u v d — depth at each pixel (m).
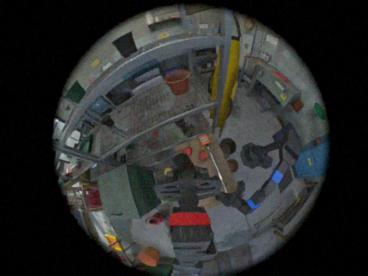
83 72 0.732
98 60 0.812
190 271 0.091
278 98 0.932
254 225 0.844
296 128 1.020
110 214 0.443
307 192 0.671
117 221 1.095
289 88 0.647
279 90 0.837
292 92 0.624
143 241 0.929
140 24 0.613
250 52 1.153
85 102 0.161
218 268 0.448
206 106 0.501
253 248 0.632
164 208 1.182
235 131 1.459
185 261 0.068
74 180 0.575
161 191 0.177
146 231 1.026
